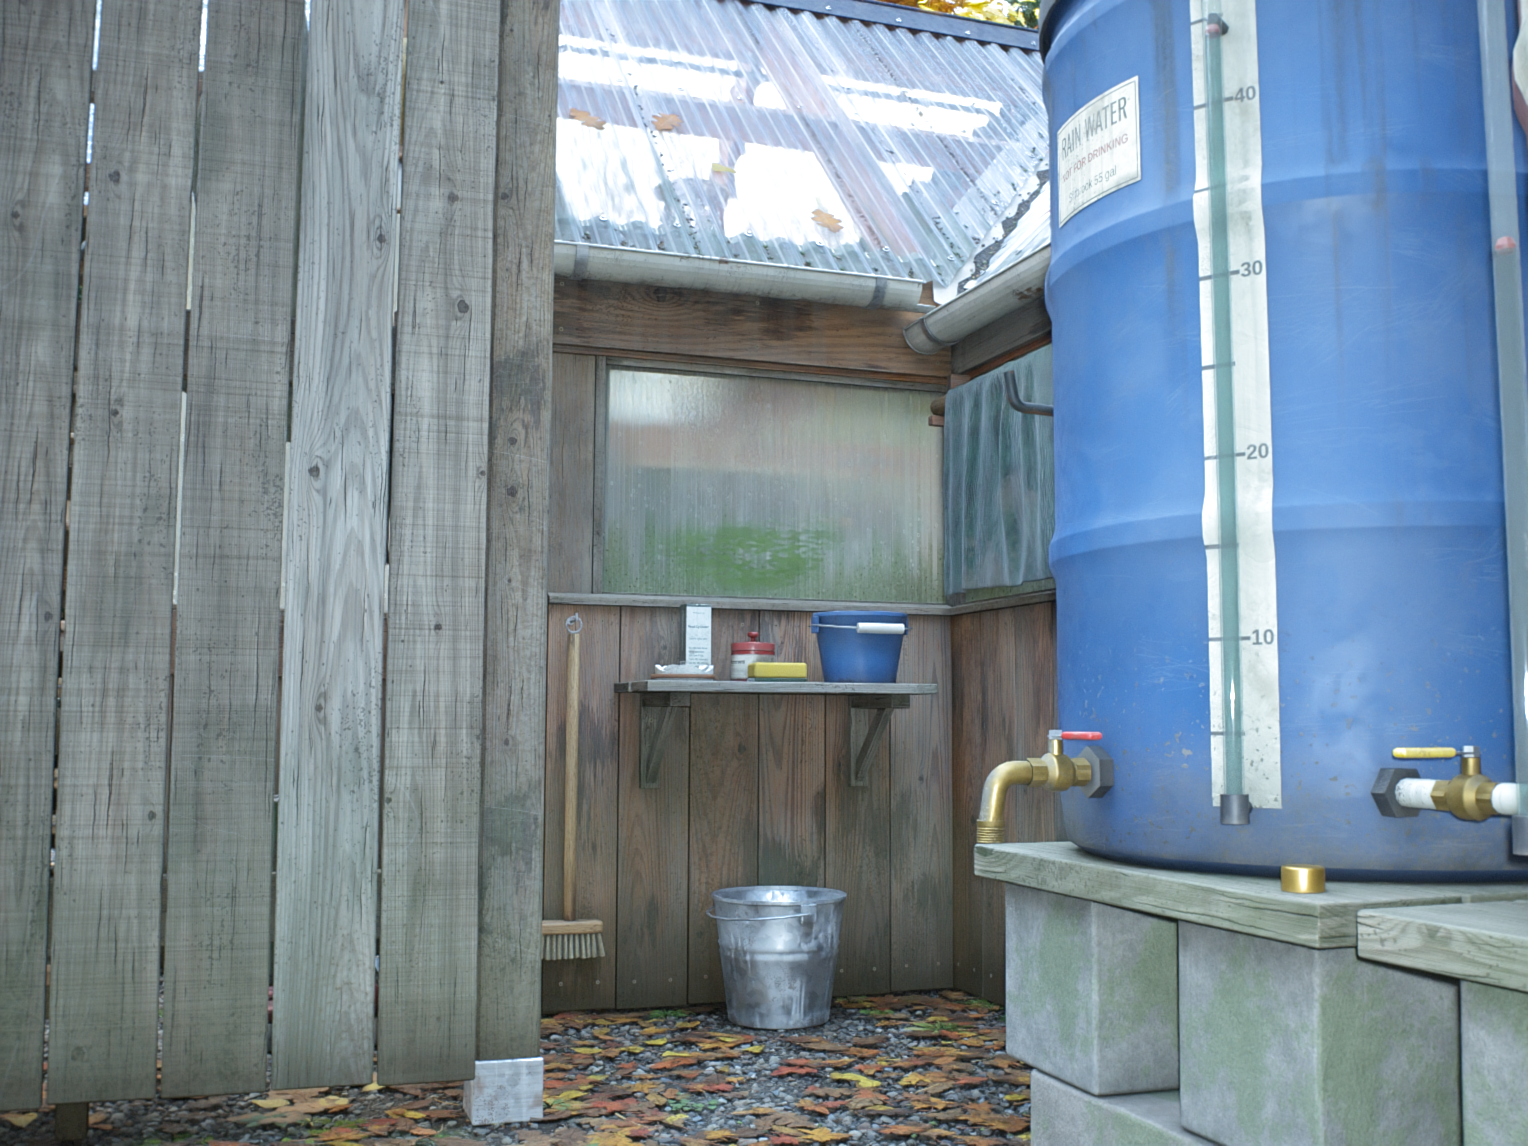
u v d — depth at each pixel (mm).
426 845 1995
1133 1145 1343
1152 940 1439
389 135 2063
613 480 2907
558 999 2752
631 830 2827
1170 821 1289
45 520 1876
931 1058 2408
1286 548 1234
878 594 3069
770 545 3001
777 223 3110
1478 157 1227
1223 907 1180
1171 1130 1297
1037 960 1524
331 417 2003
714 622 2916
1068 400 1458
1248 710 1241
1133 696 1329
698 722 2888
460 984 1993
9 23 1912
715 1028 2657
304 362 1998
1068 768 1338
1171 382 1313
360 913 1959
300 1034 1920
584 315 2885
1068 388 1459
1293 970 1158
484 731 2054
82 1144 1895
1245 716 1242
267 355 1983
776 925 2639
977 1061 2424
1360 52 1247
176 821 1894
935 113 3927
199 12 1992
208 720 1918
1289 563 1233
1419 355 1215
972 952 2948
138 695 1893
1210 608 1269
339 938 1947
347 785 1968
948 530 2950
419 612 2020
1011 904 1583
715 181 3217
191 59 1984
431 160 2080
